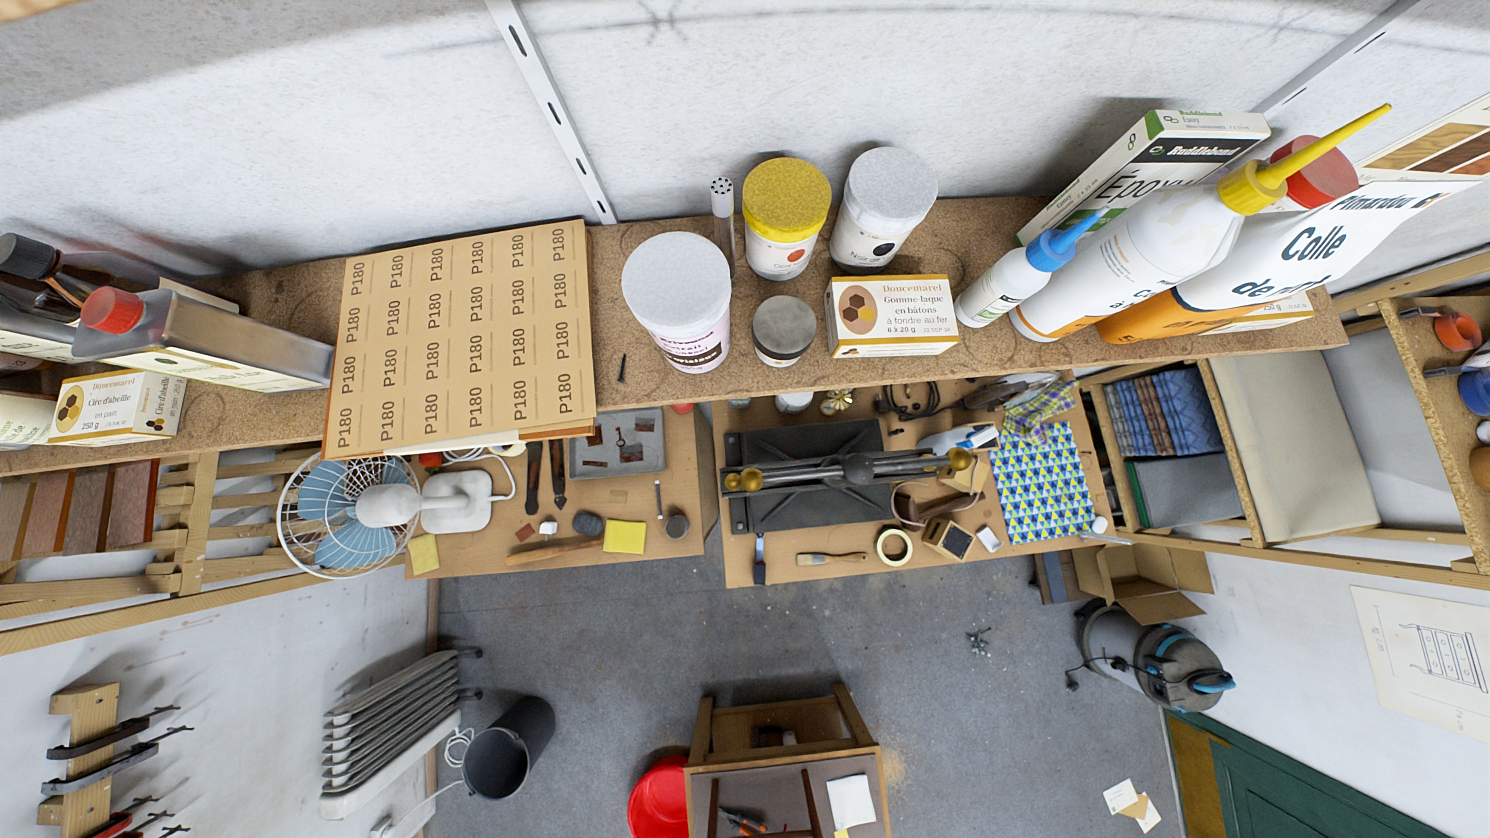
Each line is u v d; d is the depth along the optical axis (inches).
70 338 12.46
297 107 9.51
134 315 8.73
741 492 29.36
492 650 67.25
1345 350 39.58
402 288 14.10
